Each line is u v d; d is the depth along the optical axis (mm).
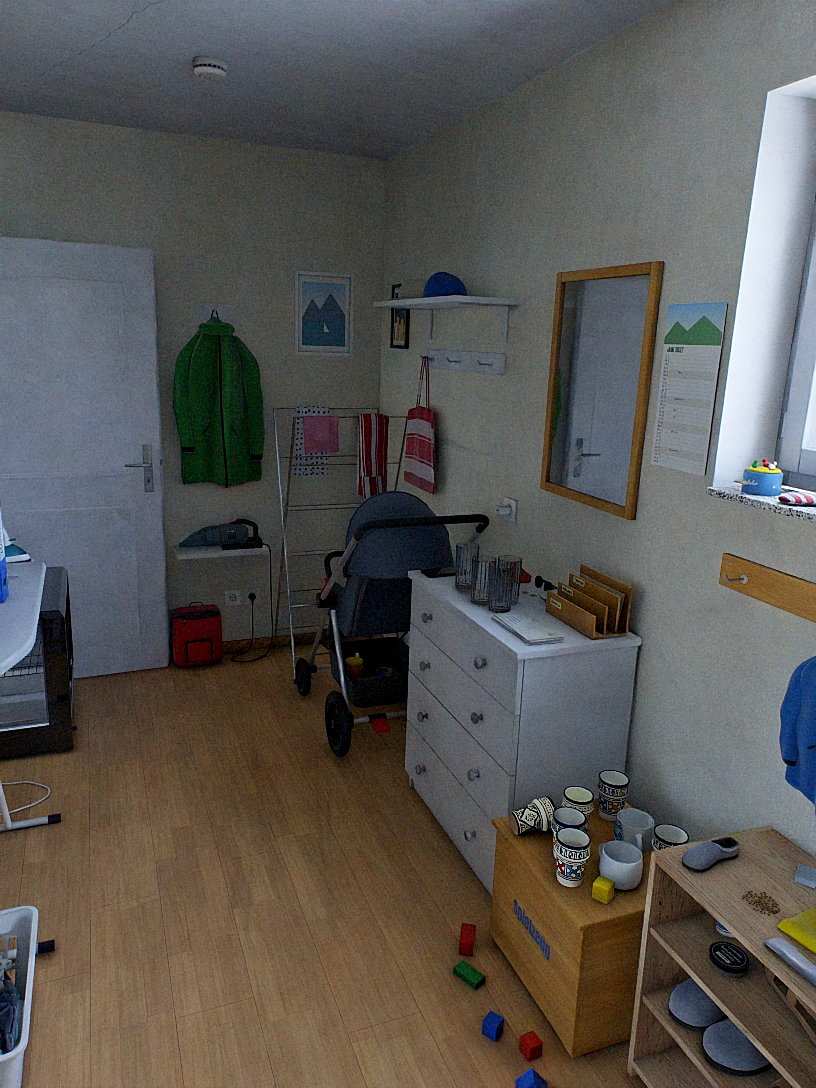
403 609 3301
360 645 3719
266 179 3799
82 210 3560
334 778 3097
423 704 2826
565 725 2275
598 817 2239
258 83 2846
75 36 2473
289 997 2082
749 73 1844
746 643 1940
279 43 2450
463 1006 2073
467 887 2513
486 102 2970
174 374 3750
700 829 2132
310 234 3929
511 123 2832
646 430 2239
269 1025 1998
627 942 1901
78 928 2297
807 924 1562
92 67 2757
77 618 3821
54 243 3441
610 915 1861
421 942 2282
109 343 3592
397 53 2495
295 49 2495
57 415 3579
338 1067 1893
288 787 3026
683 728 2168
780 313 1957
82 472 3674
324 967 2182
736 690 1980
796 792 1830
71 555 3742
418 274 3678
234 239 3810
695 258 2028
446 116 3172
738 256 1898
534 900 2043
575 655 2229
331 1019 2021
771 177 1854
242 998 2075
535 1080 1839
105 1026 1985
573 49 2415
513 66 2577
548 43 2373
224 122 3393
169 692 3781
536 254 2724
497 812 2333
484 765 2396
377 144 3670
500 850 2205
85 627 3845
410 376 3838
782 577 1804
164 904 2398
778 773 1874
